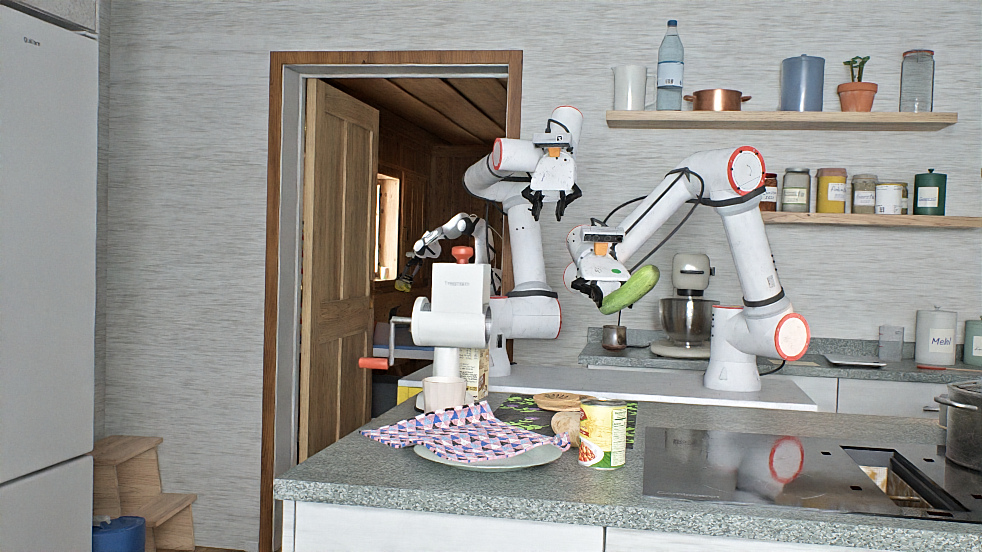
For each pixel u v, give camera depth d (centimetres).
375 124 465.4
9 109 228.7
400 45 352.4
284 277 369.2
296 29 359.3
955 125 319.2
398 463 144.2
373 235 469.4
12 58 229.0
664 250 337.9
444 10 348.9
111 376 378.4
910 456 159.7
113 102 373.9
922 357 310.0
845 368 288.4
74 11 255.6
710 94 315.1
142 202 373.3
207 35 365.8
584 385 232.6
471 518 130.7
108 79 373.3
